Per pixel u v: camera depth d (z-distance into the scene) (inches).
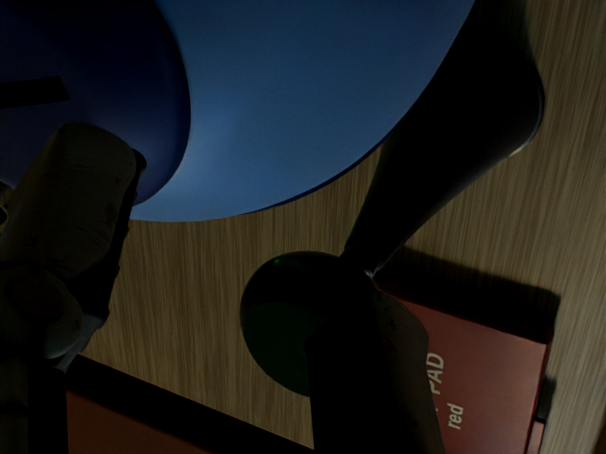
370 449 4.98
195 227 19.53
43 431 3.58
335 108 7.99
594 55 13.81
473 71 13.90
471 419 18.25
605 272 15.83
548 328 16.72
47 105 7.23
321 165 8.61
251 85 7.39
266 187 8.46
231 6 7.05
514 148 14.60
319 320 10.51
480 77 13.86
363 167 16.79
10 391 3.63
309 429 21.66
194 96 7.29
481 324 16.80
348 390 5.42
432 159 12.98
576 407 17.79
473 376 17.58
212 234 19.43
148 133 7.29
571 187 15.20
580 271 16.03
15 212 4.83
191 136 7.53
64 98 7.17
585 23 13.60
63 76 7.00
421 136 13.18
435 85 13.79
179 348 22.07
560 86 14.31
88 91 7.00
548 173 15.24
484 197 16.04
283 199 9.15
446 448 19.03
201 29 7.05
